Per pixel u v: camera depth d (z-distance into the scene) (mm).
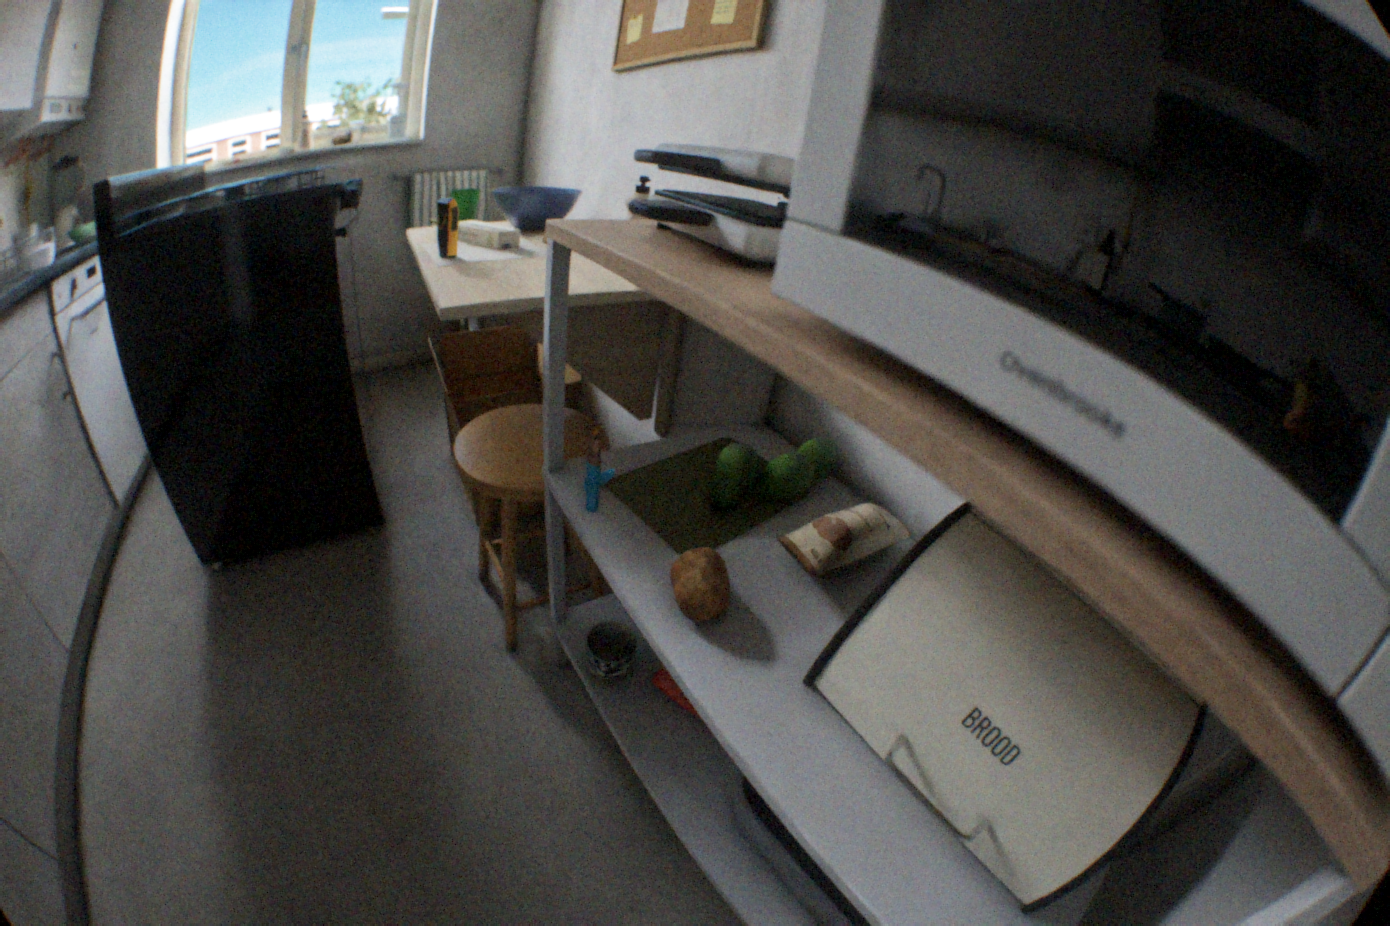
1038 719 310
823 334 290
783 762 406
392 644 962
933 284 203
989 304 182
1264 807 145
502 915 549
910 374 257
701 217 437
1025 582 391
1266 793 157
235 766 592
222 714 668
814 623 558
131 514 988
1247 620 108
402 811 661
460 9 1363
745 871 567
